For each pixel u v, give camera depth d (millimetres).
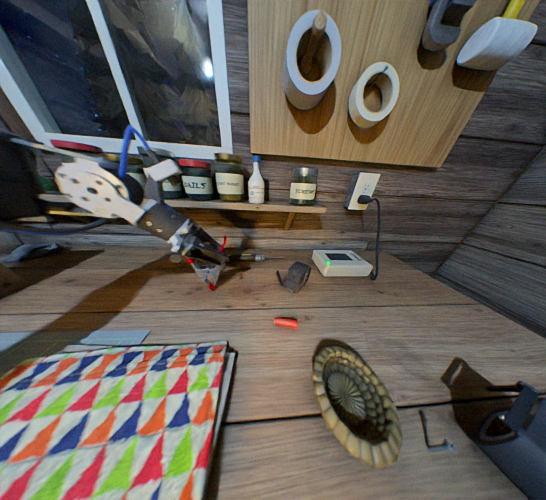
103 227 461
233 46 285
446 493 115
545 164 422
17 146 118
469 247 573
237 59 294
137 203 190
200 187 337
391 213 505
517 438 111
